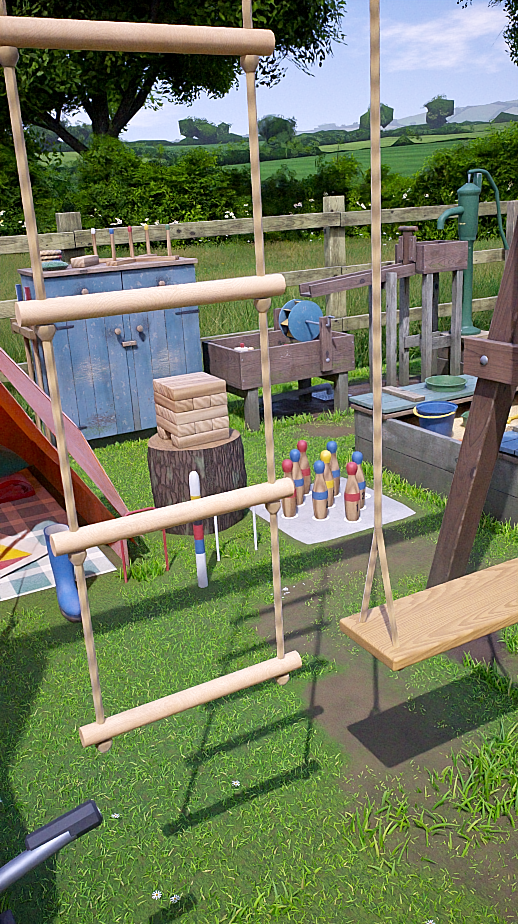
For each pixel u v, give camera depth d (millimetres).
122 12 15909
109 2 15632
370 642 1324
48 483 3612
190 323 4100
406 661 1282
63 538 1014
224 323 6271
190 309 4080
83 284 3780
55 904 1416
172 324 4053
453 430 3464
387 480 3343
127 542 2927
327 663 2097
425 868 1446
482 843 1494
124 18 15673
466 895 1386
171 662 2143
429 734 1801
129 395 4038
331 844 1505
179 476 2869
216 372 4335
